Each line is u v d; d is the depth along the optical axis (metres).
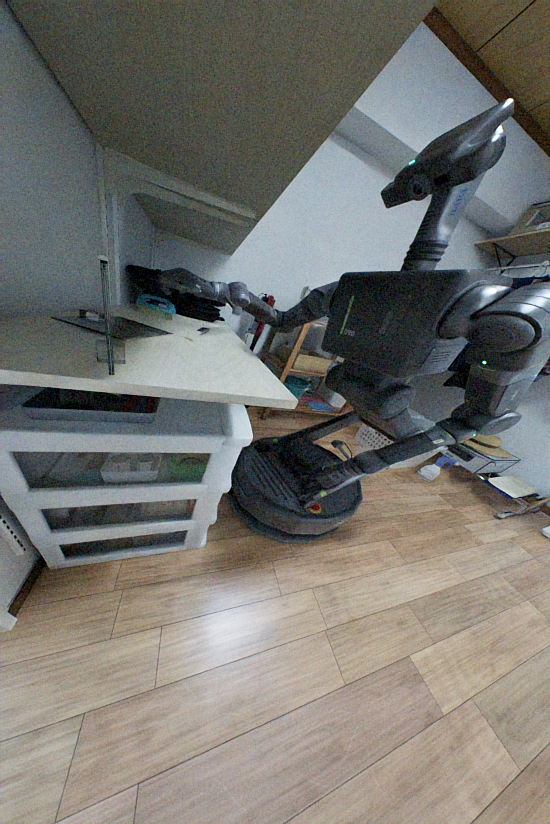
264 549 0.756
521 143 1.221
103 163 0.546
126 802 0.341
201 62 0.277
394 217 1.464
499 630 0.695
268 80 0.278
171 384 0.251
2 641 0.453
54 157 0.399
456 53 0.957
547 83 1.003
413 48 0.929
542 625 0.741
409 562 0.842
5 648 0.446
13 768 0.345
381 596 0.706
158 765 0.374
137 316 0.654
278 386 0.341
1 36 0.279
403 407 0.615
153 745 0.389
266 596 0.632
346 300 0.522
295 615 0.608
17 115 0.316
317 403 1.898
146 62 0.295
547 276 1.277
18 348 0.243
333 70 0.250
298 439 0.906
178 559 0.666
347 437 1.725
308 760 0.411
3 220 0.320
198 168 0.511
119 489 0.423
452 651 0.616
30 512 0.409
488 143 0.269
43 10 0.264
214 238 1.064
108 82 0.341
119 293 0.803
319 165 1.220
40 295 0.419
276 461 0.886
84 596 0.543
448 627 0.669
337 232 1.446
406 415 0.703
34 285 0.400
